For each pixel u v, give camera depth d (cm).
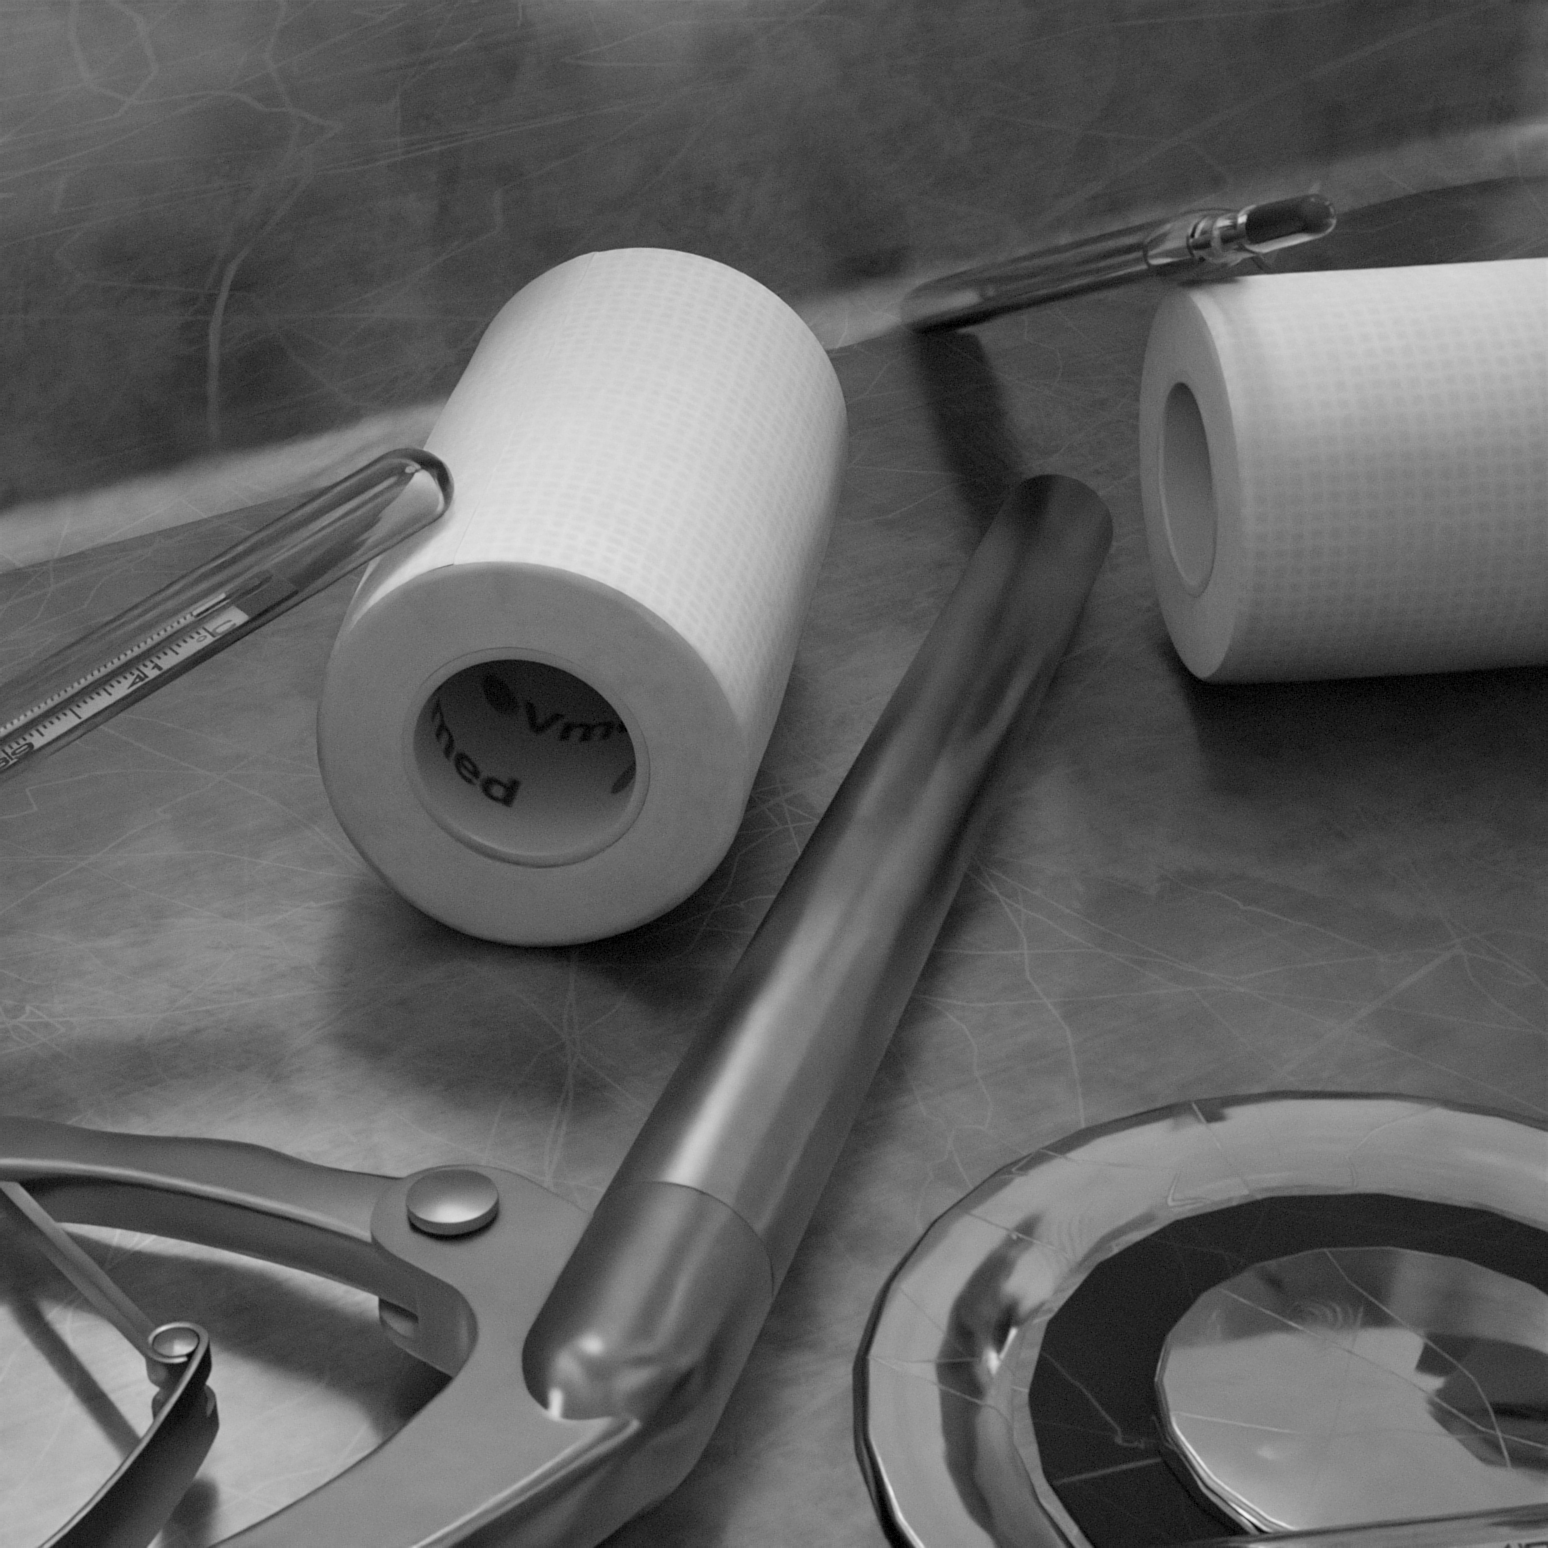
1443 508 42.5
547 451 40.9
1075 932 40.9
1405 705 44.6
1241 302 43.5
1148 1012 39.6
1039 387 51.7
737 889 41.7
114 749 44.5
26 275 47.7
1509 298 43.4
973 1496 33.5
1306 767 43.5
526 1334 33.3
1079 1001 39.8
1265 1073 38.7
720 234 52.1
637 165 51.2
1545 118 57.5
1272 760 43.6
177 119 47.9
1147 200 55.3
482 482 40.5
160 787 43.8
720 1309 33.4
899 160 53.1
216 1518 33.7
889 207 53.3
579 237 51.1
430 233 50.1
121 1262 36.7
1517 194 56.5
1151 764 43.6
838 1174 37.5
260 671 45.9
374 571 40.5
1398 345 42.9
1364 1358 34.5
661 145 51.3
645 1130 35.6
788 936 37.9
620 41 50.5
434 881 40.7
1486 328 43.1
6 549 48.4
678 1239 33.8
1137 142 54.8
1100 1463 33.9
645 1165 34.8
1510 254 54.8
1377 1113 37.8
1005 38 53.2
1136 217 55.2
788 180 52.4
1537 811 42.6
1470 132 57.3
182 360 49.1
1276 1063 38.8
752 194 52.2
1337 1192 37.1
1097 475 49.5
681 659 38.9
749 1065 36.0
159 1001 40.3
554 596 38.9
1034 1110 38.3
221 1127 38.4
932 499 49.1
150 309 48.6
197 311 48.9
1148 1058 39.0
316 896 41.8
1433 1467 33.3
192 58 47.8
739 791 39.4
